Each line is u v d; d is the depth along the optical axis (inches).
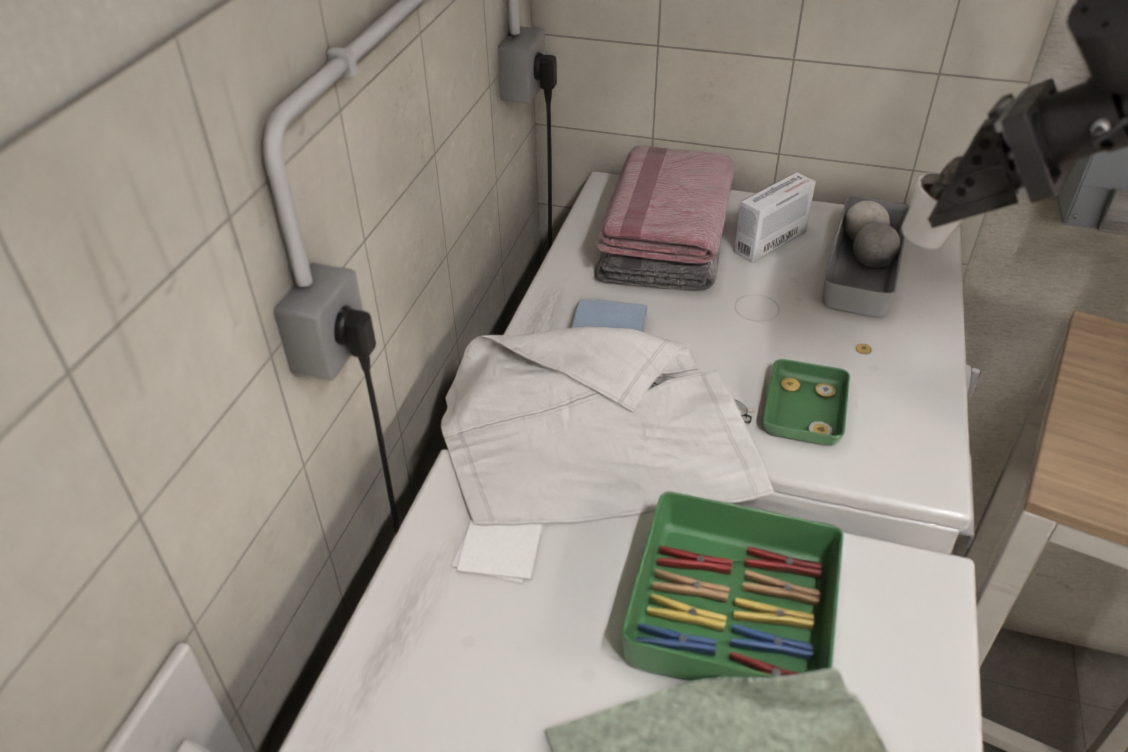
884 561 36.43
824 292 47.93
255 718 37.90
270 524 36.18
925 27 49.74
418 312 46.78
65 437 24.78
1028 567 39.05
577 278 50.77
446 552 37.04
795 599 34.82
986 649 43.20
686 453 40.75
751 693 31.26
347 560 43.86
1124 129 27.85
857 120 54.04
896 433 41.64
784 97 54.37
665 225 48.02
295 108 31.25
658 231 47.65
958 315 47.89
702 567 35.85
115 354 26.05
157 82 25.73
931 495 38.91
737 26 52.49
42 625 25.24
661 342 44.83
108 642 28.04
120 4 24.24
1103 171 47.99
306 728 31.60
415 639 34.11
